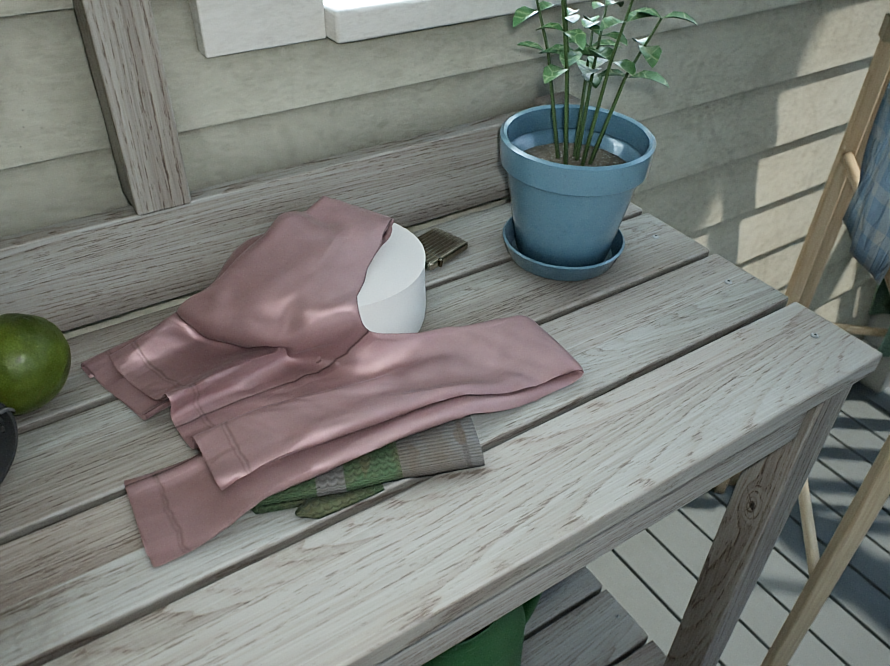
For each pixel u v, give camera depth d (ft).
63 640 1.406
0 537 1.583
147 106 1.886
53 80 1.922
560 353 1.997
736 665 4.351
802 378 2.037
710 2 3.073
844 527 2.843
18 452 1.760
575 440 1.836
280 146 2.378
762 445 2.127
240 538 1.591
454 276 2.384
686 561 4.893
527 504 1.680
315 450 1.694
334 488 1.647
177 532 1.581
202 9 1.979
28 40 1.856
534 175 2.128
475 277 2.372
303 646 1.408
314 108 2.386
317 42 2.253
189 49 2.067
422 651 1.640
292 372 1.991
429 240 2.475
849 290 5.561
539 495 1.701
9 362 1.707
